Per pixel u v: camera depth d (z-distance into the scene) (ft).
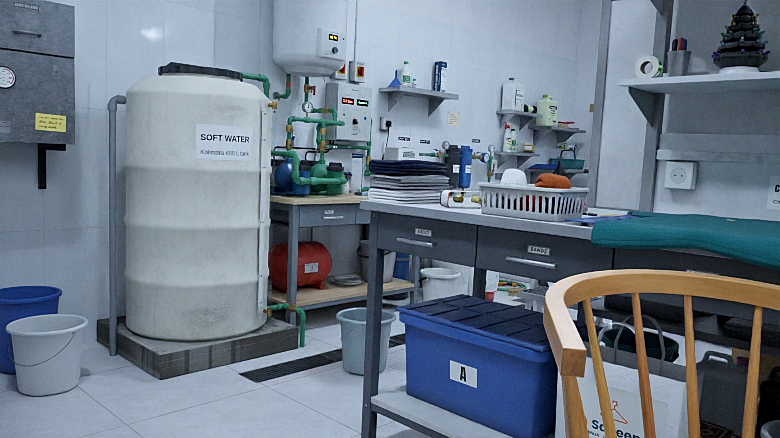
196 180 9.390
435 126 16.439
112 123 9.647
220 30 11.774
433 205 6.745
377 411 7.174
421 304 7.434
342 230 14.510
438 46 16.181
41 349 8.201
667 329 7.137
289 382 9.272
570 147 20.179
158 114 9.281
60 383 8.413
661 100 6.803
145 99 9.335
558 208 5.546
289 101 13.063
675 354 7.571
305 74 12.408
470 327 6.515
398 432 7.763
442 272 14.537
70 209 10.225
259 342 10.271
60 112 8.993
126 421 7.714
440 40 16.211
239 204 9.775
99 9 10.207
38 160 9.779
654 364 5.494
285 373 9.719
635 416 5.182
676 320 7.208
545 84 20.015
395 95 14.935
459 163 16.577
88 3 10.079
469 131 17.488
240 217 9.816
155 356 9.151
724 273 4.514
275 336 10.490
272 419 7.968
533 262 5.451
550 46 20.029
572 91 21.269
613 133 7.487
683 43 6.350
